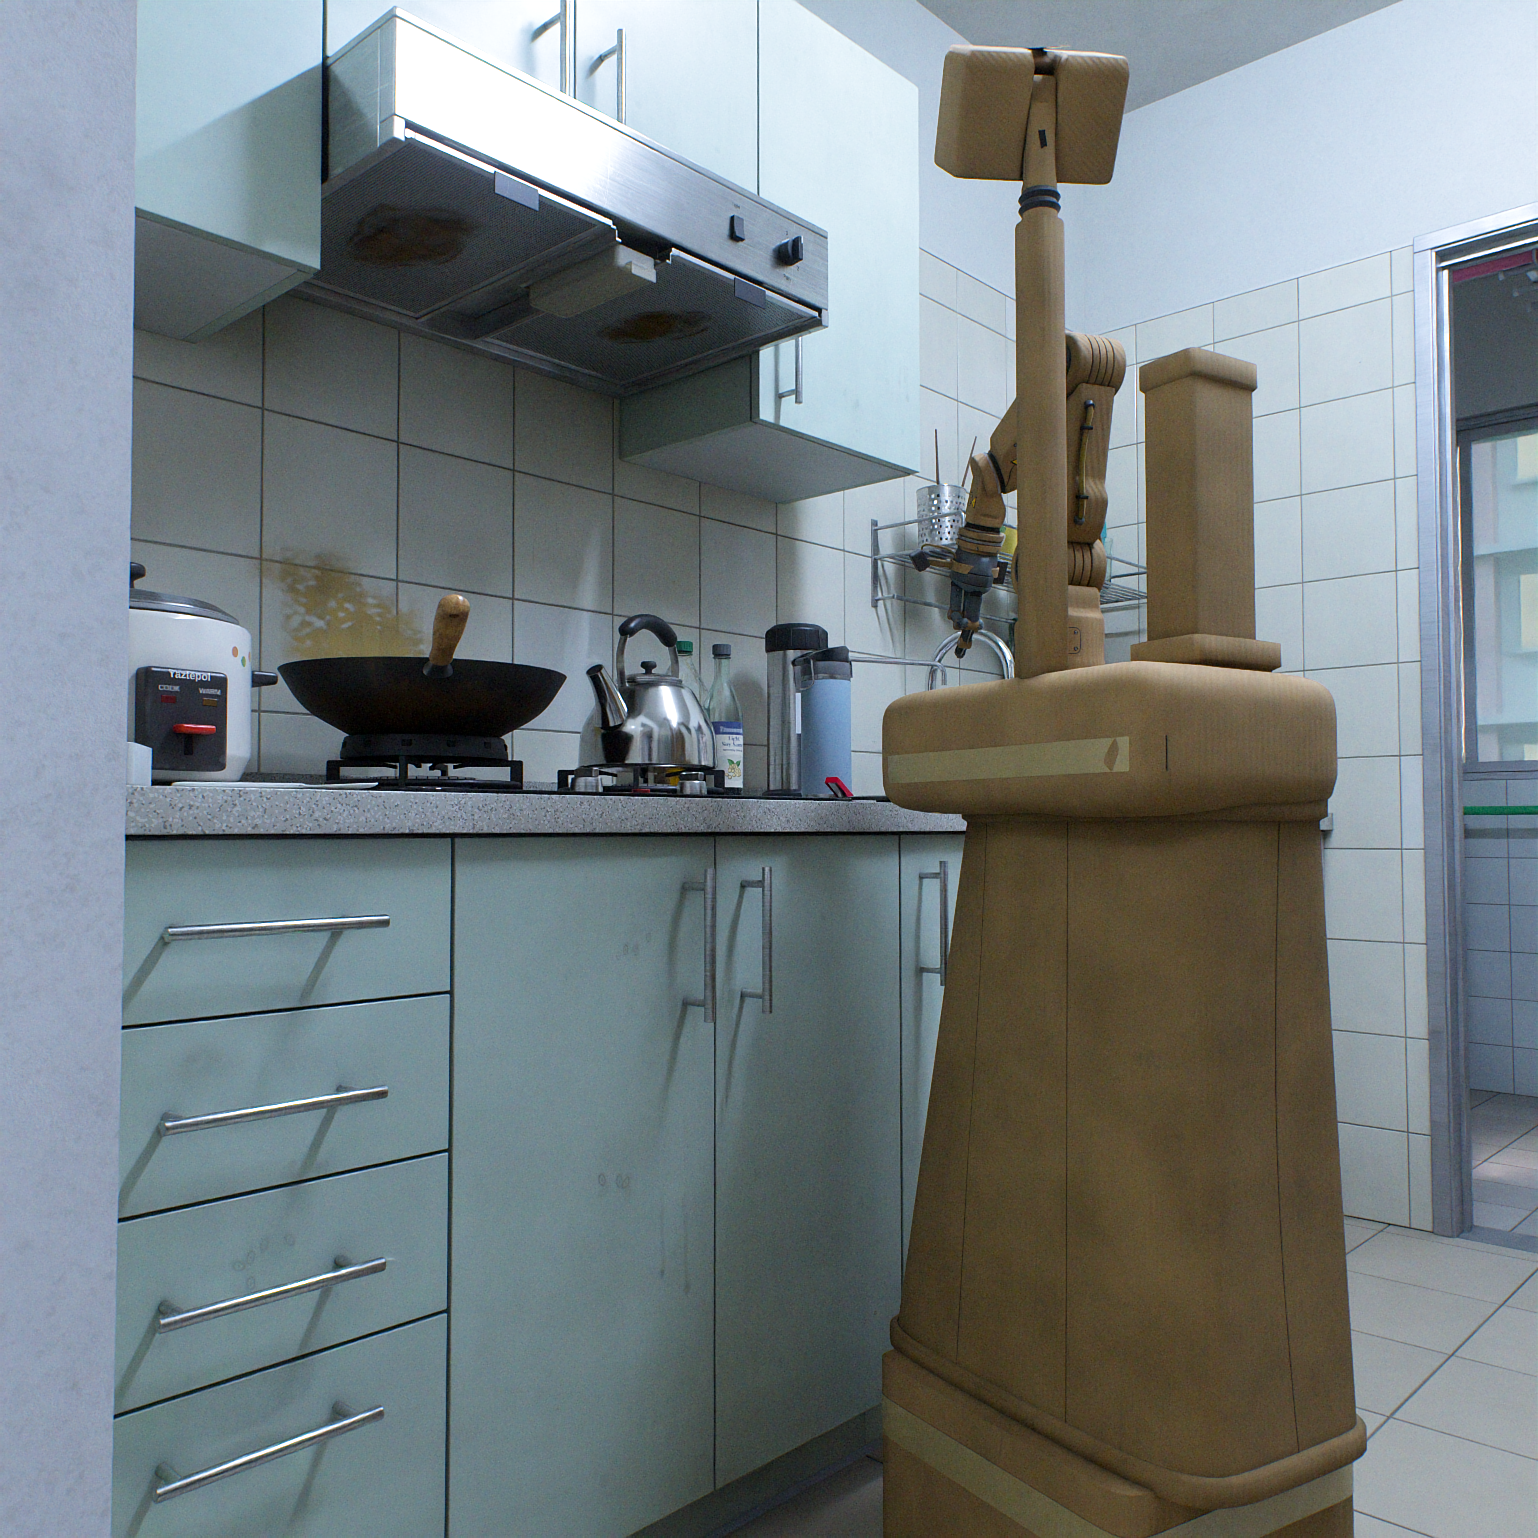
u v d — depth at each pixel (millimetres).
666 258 1645
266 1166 1097
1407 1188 2771
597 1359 1351
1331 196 2935
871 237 2170
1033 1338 1375
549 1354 1306
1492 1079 4196
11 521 679
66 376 700
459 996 1240
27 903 679
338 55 1431
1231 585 1359
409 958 1201
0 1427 664
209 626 1271
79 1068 696
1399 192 2837
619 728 1775
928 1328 1523
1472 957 4244
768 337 1922
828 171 2092
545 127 1496
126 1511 1008
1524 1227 2773
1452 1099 2714
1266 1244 1274
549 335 1924
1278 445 3000
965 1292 1470
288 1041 1114
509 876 1286
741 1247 1511
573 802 1322
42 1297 680
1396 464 2825
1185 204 3171
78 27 710
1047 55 1401
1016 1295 1400
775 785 2256
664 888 1437
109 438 716
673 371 2062
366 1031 1168
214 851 1071
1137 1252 1280
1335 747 1337
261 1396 1089
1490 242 2740
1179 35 2964
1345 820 2876
